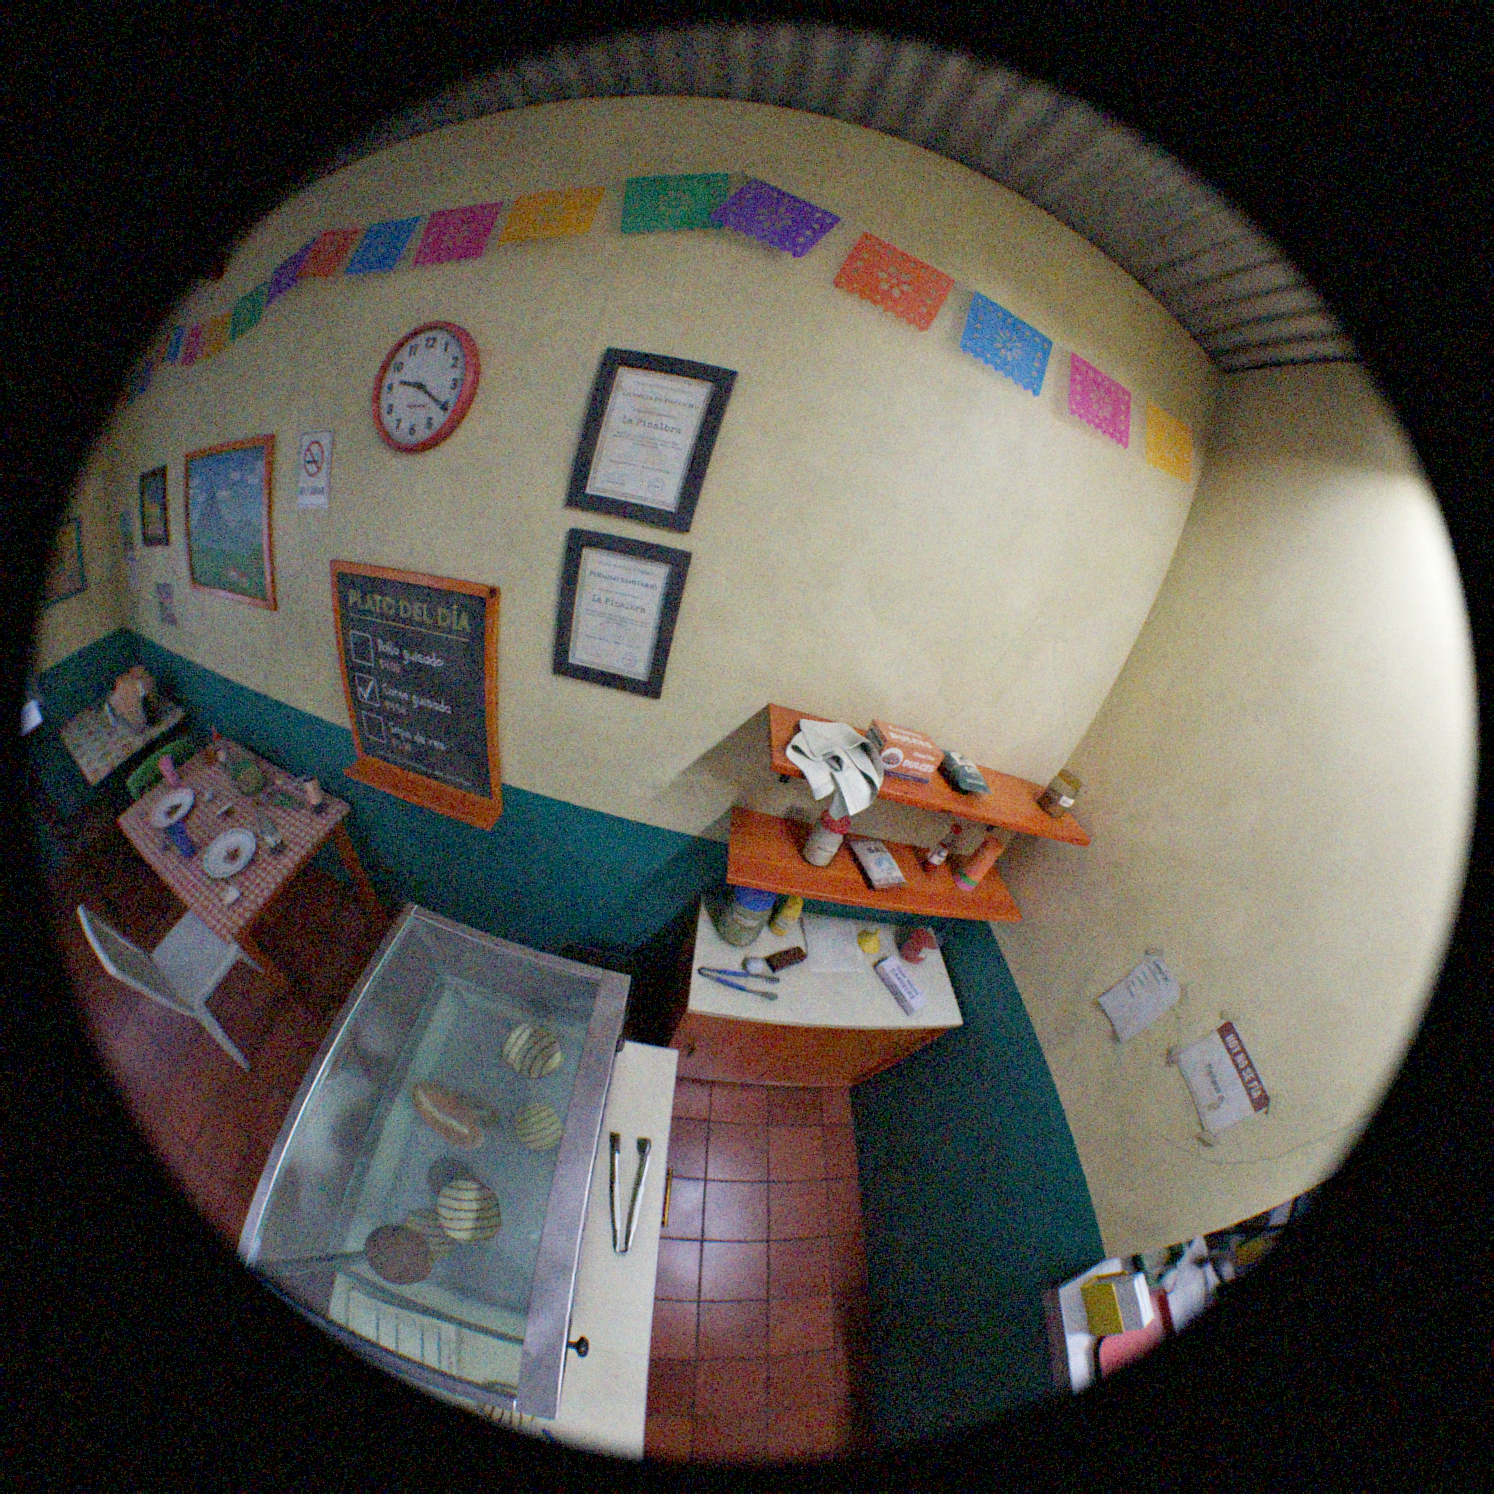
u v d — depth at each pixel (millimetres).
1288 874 319
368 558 711
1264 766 414
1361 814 193
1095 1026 621
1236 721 491
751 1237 832
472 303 437
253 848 739
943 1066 1032
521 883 1277
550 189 300
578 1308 236
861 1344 432
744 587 789
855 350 540
